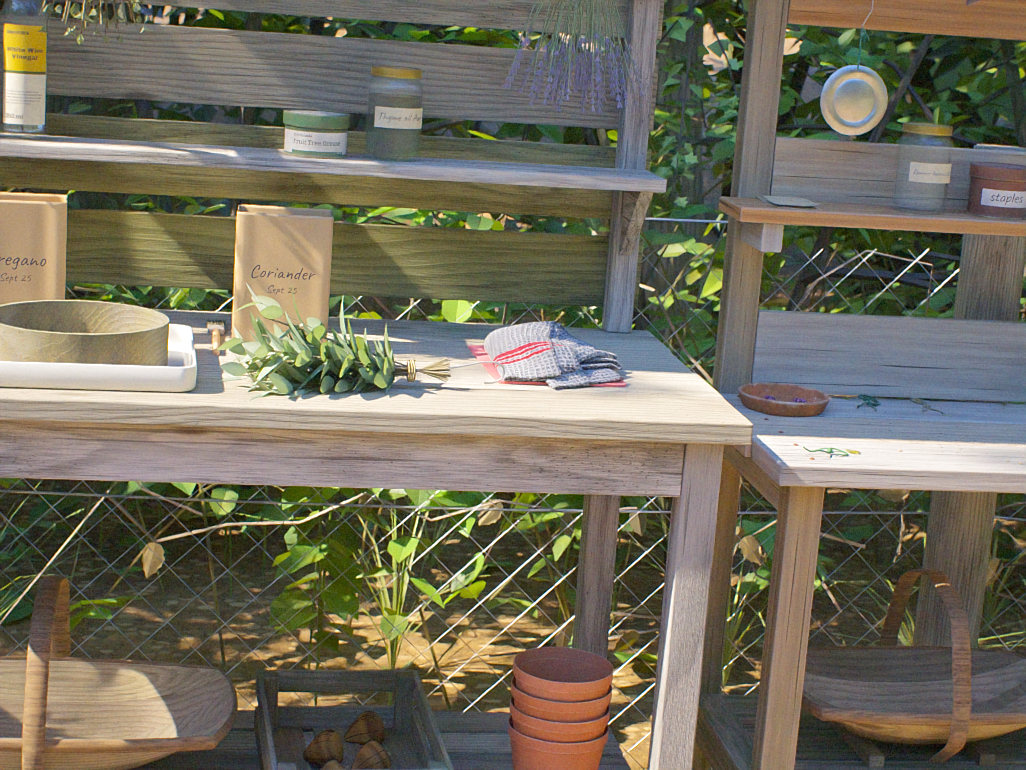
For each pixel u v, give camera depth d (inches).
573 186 99.13
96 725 98.69
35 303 90.12
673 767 90.27
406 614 128.53
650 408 87.96
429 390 88.27
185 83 100.75
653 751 90.79
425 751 99.34
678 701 89.57
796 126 167.93
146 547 113.92
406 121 97.89
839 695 106.73
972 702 107.68
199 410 82.35
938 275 154.38
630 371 95.90
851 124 103.79
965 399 109.87
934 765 103.20
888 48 157.78
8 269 91.74
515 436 84.78
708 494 87.56
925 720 99.24
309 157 97.35
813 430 100.16
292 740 102.47
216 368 89.56
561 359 91.64
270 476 84.31
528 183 98.73
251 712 106.54
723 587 110.09
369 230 103.93
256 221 93.13
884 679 108.26
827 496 176.19
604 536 108.13
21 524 148.05
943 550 116.00
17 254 91.68
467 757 102.65
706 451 87.09
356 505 112.84
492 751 103.69
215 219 102.53
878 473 93.38
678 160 137.42
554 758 94.48
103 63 99.89
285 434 84.00
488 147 103.94
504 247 105.27
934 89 285.28
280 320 94.30
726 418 87.08
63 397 81.72
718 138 169.52
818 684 106.59
